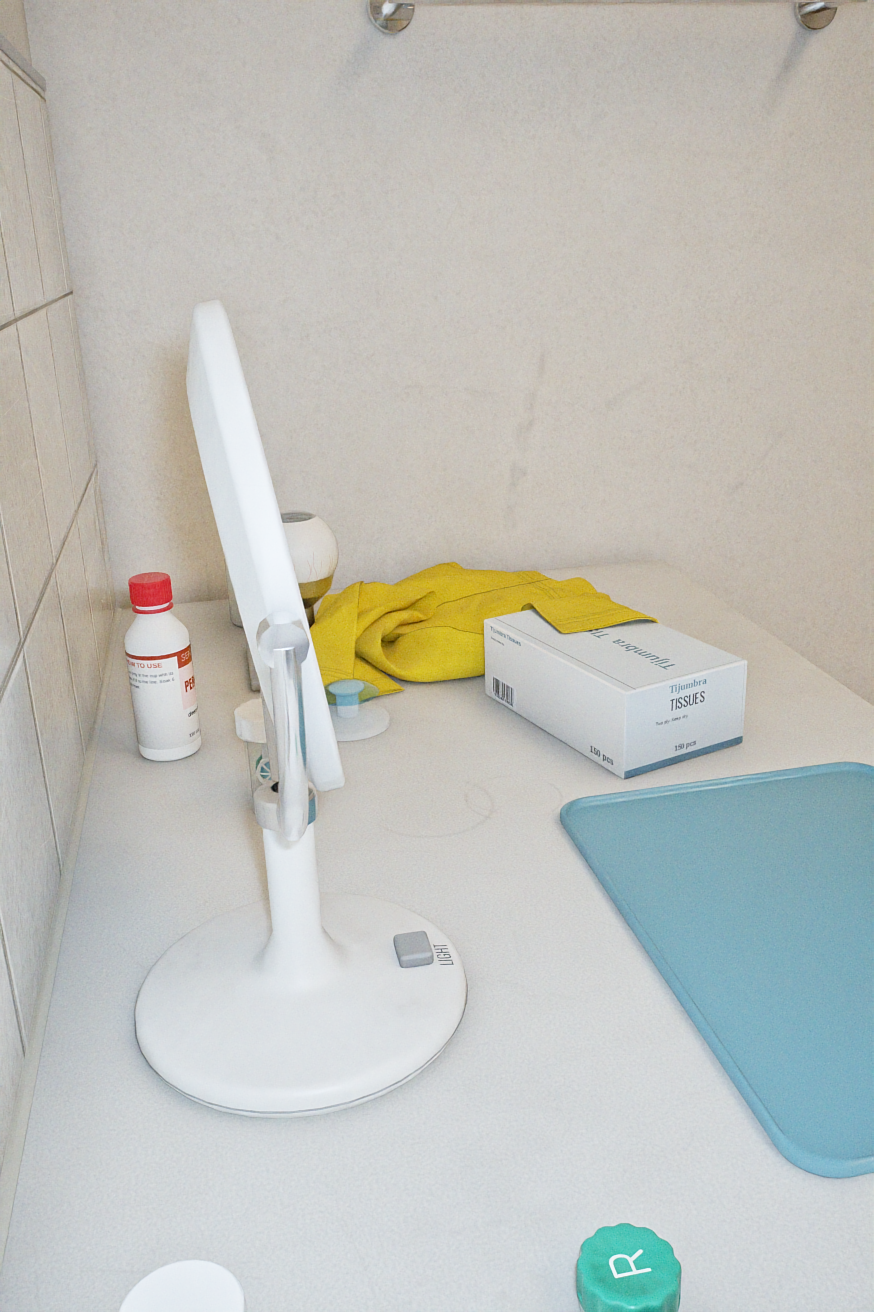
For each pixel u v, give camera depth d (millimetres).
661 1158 436
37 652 630
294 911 500
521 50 1022
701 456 1186
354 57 997
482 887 617
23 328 699
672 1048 493
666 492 1192
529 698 811
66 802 677
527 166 1056
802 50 1070
